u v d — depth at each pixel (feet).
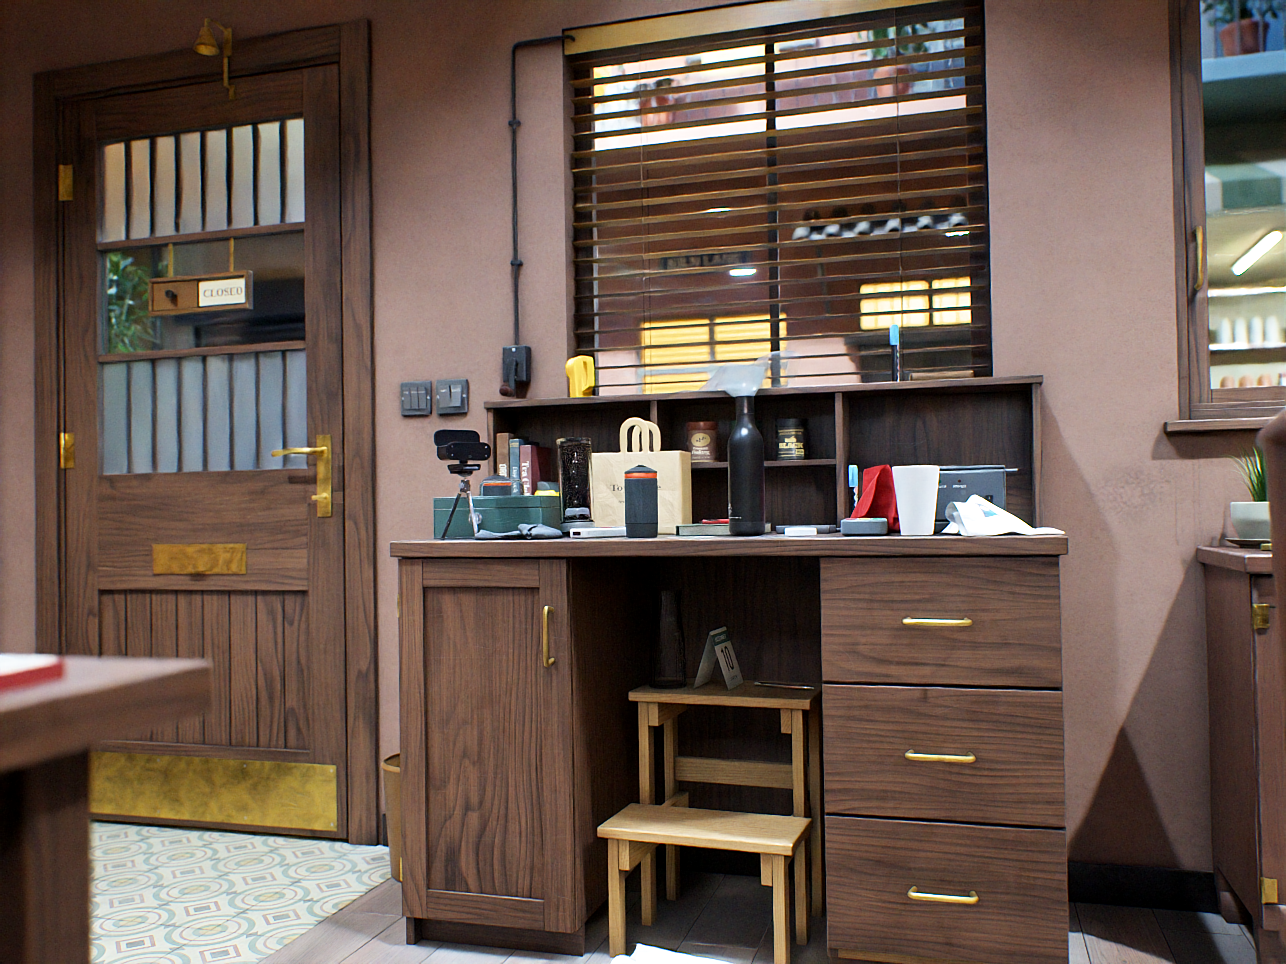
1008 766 6.022
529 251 8.969
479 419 9.074
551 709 6.790
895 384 7.611
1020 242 7.882
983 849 6.052
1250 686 6.323
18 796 2.464
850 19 8.402
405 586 7.090
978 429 7.902
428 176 9.242
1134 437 7.648
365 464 9.313
